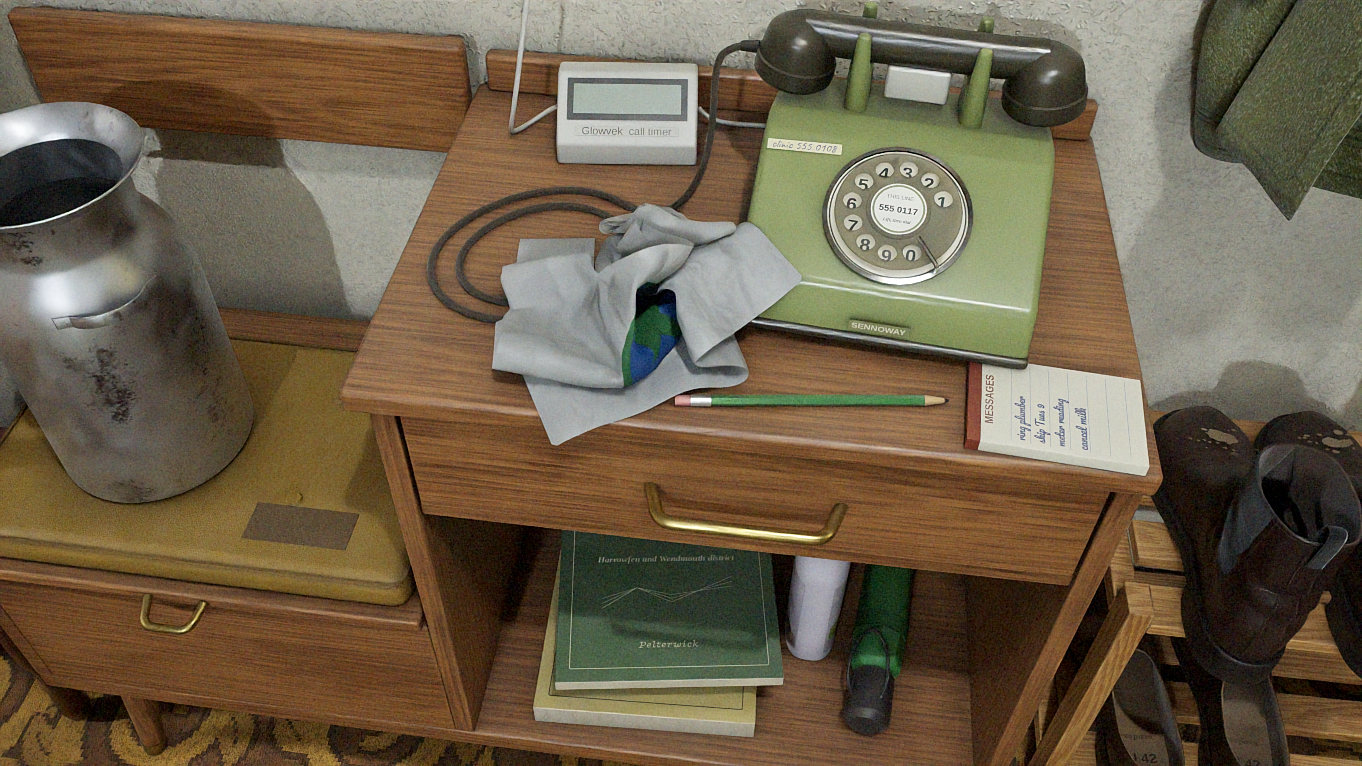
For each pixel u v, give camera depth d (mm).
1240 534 892
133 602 996
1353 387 1127
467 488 812
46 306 821
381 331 777
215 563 940
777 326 765
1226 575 916
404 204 1111
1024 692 919
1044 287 819
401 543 954
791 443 719
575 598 1111
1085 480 709
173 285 874
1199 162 968
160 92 1005
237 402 993
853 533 794
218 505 977
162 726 1281
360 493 989
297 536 956
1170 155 966
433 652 992
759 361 763
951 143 773
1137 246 1038
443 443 779
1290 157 753
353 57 956
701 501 790
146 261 853
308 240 1161
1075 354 773
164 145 1095
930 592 1212
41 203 907
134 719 1238
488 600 1098
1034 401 730
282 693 1086
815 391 745
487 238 846
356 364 755
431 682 1031
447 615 953
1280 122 758
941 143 773
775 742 1093
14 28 975
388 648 996
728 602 1111
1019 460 708
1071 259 841
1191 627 968
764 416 730
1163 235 1026
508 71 963
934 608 1199
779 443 720
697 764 1083
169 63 982
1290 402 1152
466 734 1099
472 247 839
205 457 971
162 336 876
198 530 959
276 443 1026
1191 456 1056
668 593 1117
